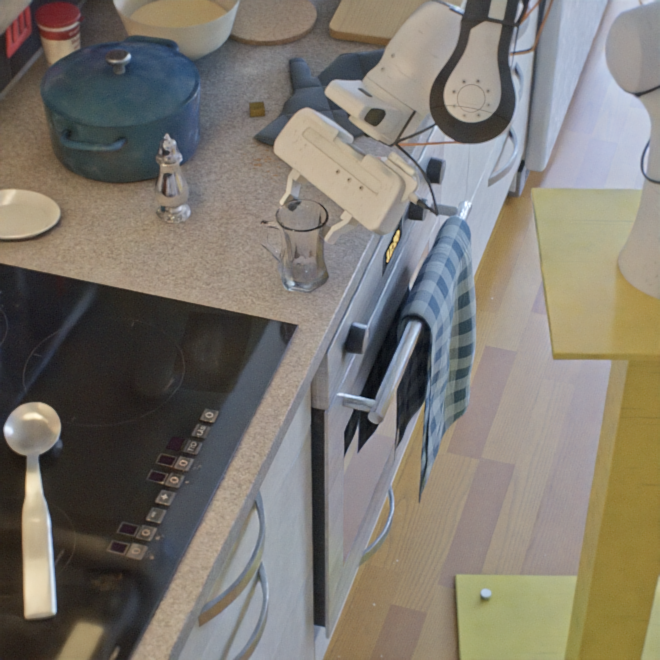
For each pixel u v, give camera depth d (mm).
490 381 3185
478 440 3059
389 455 2549
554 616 2722
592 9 3822
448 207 2444
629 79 1773
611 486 2234
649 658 2655
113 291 1996
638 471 2213
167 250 2068
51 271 2036
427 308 2249
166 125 2131
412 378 2450
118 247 2073
